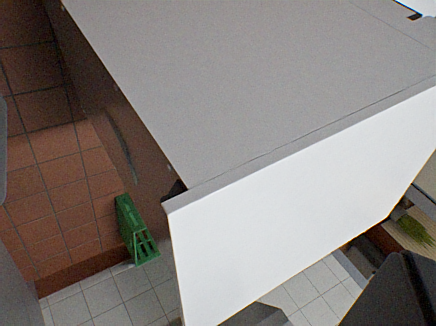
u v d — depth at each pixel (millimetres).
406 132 600
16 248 1538
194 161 428
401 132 588
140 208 892
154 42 594
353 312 79
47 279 1769
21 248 1556
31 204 1417
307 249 766
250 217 497
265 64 561
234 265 591
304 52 585
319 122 477
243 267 622
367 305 74
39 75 1092
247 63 562
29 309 1325
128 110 526
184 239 435
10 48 1001
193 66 554
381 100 509
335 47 596
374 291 73
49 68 1093
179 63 558
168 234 422
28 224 1481
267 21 646
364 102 505
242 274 644
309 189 543
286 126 471
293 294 1871
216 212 433
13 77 1056
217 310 709
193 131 462
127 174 786
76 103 1221
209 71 547
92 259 1866
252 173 418
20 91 1094
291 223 603
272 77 540
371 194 741
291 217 584
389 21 652
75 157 1374
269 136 458
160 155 458
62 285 1757
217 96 509
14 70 1044
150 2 681
